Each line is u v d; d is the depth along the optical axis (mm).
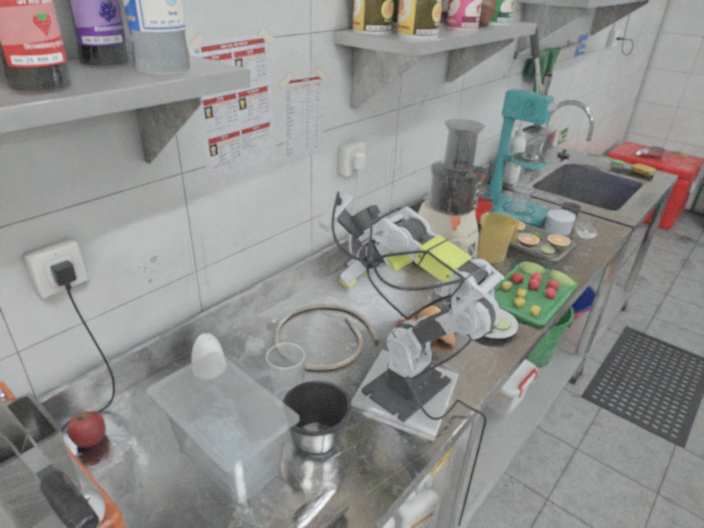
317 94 1326
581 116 3124
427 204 1615
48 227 928
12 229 883
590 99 3137
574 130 3119
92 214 982
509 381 1918
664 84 3901
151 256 1120
